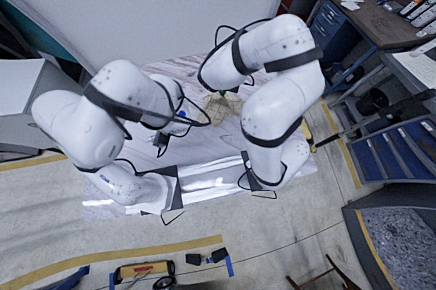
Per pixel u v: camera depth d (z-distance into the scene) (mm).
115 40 650
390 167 1119
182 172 603
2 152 1116
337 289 1072
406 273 1119
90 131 156
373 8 1196
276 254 1180
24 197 1209
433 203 893
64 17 495
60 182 1281
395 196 1107
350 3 1184
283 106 194
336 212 1324
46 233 1113
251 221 1284
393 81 1317
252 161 290
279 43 195
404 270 1118
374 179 1279
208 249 1181
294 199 1366
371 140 1270
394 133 1054
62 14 486
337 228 1266
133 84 178
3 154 1148
